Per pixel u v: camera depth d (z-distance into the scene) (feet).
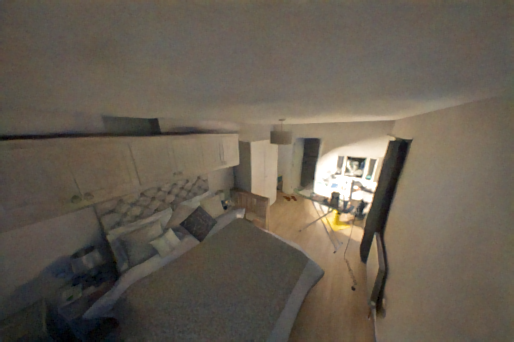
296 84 1.433
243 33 0.669
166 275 5.298
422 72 1.213
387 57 0.931
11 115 3.580
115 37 0.711
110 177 4.884
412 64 1.050
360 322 5.794
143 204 6.710
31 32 0.673
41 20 0.598
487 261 1.880
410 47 0.824
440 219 2.977
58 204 4.145
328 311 6.100
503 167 1.934
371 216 7.415
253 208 10.390
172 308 4.315
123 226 6.168
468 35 0.725
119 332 5.511
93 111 3.943
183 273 5.340
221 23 0.607
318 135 13.075
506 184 1.848
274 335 3.915
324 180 13.149
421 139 4.831
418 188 4.236
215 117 5.584
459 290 2.206
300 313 6.024
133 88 1.601
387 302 4.838
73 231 5.374
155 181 5.939
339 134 12.122
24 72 1.166
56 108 3.389
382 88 1.676
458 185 2.683
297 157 16.021
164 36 0.696
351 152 11.957
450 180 2.932
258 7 0.531
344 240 9.776
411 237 4.036
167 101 2.332
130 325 4.224
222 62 0.951
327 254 8.703
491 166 2.113
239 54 0.851
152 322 4.010
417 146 5.030
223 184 10.908
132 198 6.337
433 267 2.894
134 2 0.514
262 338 3.725
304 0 0.506
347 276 7.478
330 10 0.550
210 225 7.381
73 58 0.931
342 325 5.699
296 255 5.946
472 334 1.866
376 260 5.795
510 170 1.836
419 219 3.804
